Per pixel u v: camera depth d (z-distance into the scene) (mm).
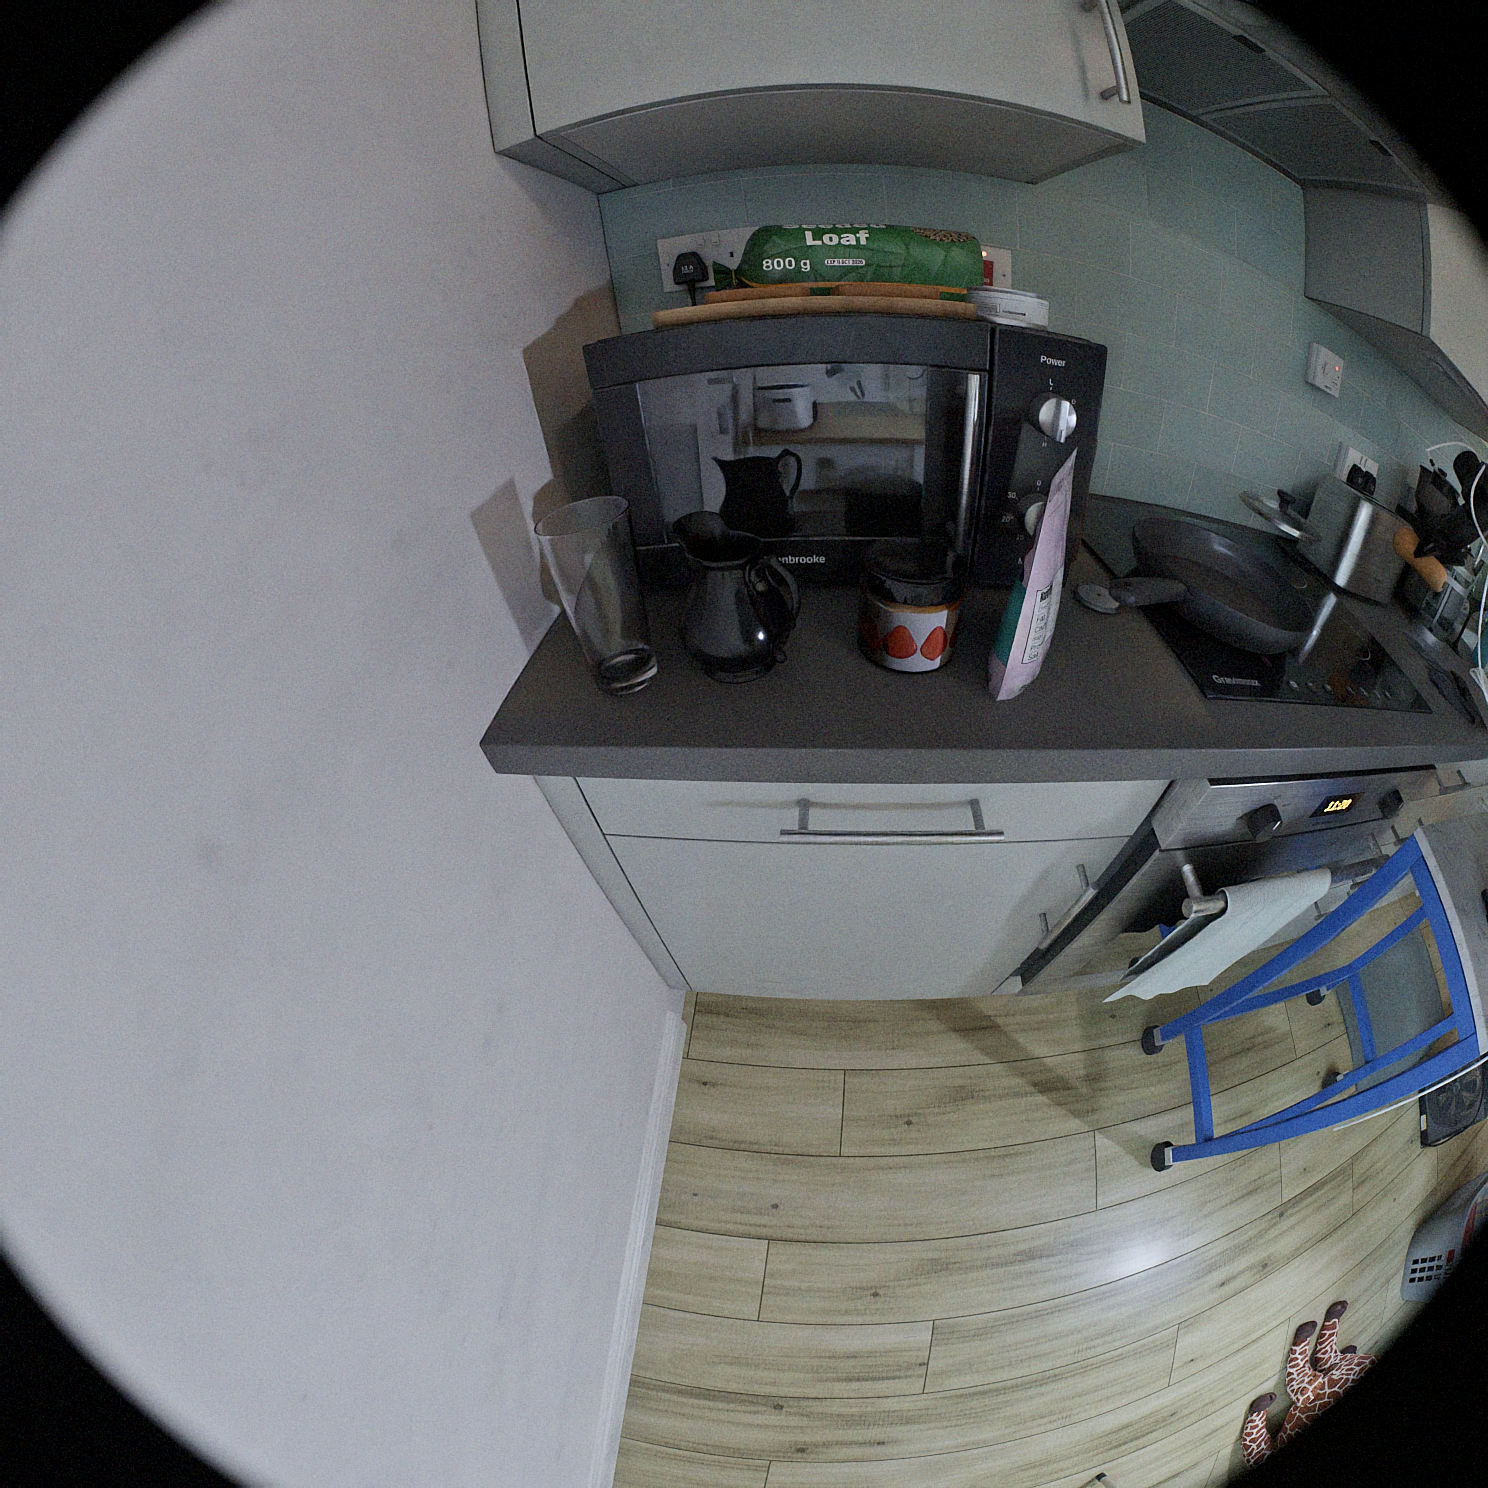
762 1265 639
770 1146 826
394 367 251
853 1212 702
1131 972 554
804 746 362
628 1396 404
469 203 255
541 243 381
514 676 459
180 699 146
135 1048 89
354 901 258
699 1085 935
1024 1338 400
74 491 69
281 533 197
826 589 512
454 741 372
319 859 234
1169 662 382
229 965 159
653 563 505
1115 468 658
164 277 65
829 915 631
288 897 207
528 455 448
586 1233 483
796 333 332
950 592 347
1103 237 388
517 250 346
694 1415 371
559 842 548
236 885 174
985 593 484
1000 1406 280
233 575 171
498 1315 259
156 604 127
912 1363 423
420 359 274
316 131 86
